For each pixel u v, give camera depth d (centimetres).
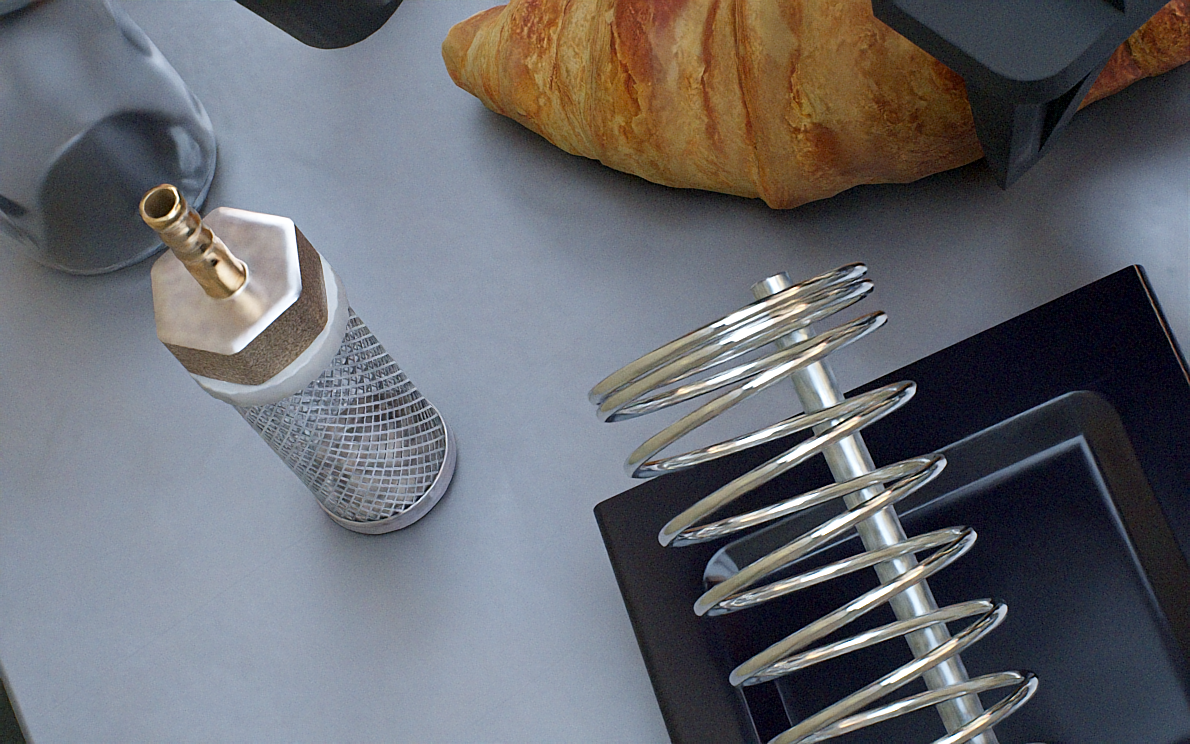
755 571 40.6
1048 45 45.2
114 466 58.2
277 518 56.6
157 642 56.2
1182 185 53.9
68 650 56.7
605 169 57.7
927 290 54.5
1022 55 45.2
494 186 58.3
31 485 58.6
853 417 40.6
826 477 51.1
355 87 60.3
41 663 56.8
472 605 54.6
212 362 51.1
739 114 54.2
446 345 57.1
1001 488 50.4
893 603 43.7
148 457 58.0
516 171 58.3
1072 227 54.2
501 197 58.1
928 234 55.0
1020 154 52.4
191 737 55.2
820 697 49.8
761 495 51.3
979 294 54.2
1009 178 53.1
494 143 58.7
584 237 57.2
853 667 49.8
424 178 58.8
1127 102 54.9
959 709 43.5
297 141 60.1
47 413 59.2
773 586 43.4
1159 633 48.5
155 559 57.0
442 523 55.5
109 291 60.0
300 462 53.8
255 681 55.3
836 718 40.5
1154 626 48.6
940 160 54.3
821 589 50.6
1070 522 49.8
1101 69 52.2
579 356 56.1
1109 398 50.1
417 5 60.7
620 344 56.0
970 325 54.0
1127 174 54.3
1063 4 45.6
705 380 43.8
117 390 58.9
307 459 53.6
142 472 57.9
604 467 55.0
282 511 56.6
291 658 55.3
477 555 55.0
